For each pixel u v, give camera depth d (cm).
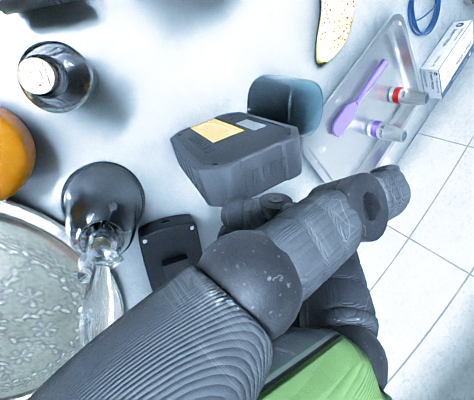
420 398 25.0
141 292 27.4
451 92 42.9
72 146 18.5
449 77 37.0
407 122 37.6
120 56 17.8
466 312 26.4
